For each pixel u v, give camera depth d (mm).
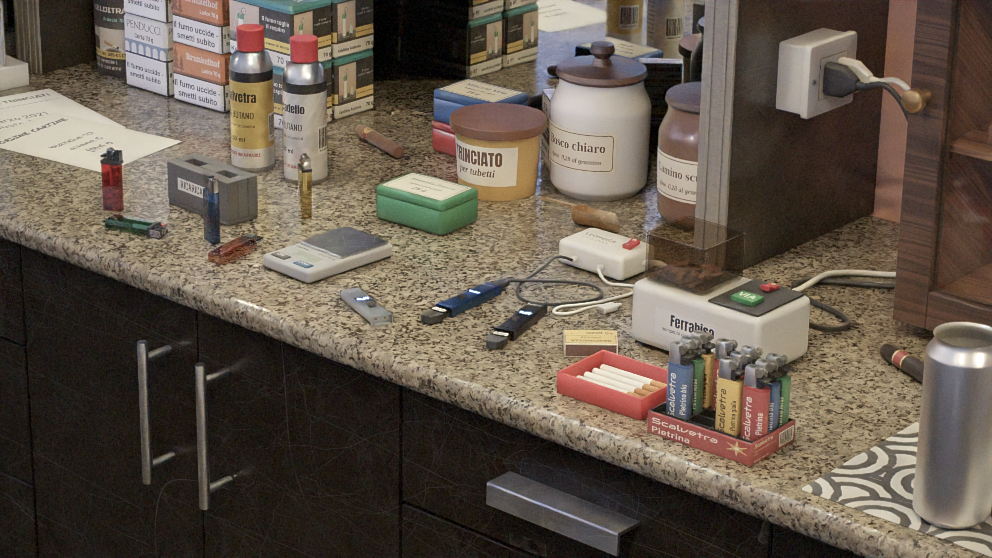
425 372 2363
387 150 2979
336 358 2440
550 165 2864
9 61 3244
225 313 2535
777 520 2112
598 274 2612
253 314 2508
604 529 2241
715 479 2150
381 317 2470
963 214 2477
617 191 2828
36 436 2866
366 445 2481
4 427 2905
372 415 2463
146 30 3192
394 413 2440
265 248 2672
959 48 2386
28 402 2861
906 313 2444
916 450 2200
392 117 3134
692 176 2711
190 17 3128
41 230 2721
